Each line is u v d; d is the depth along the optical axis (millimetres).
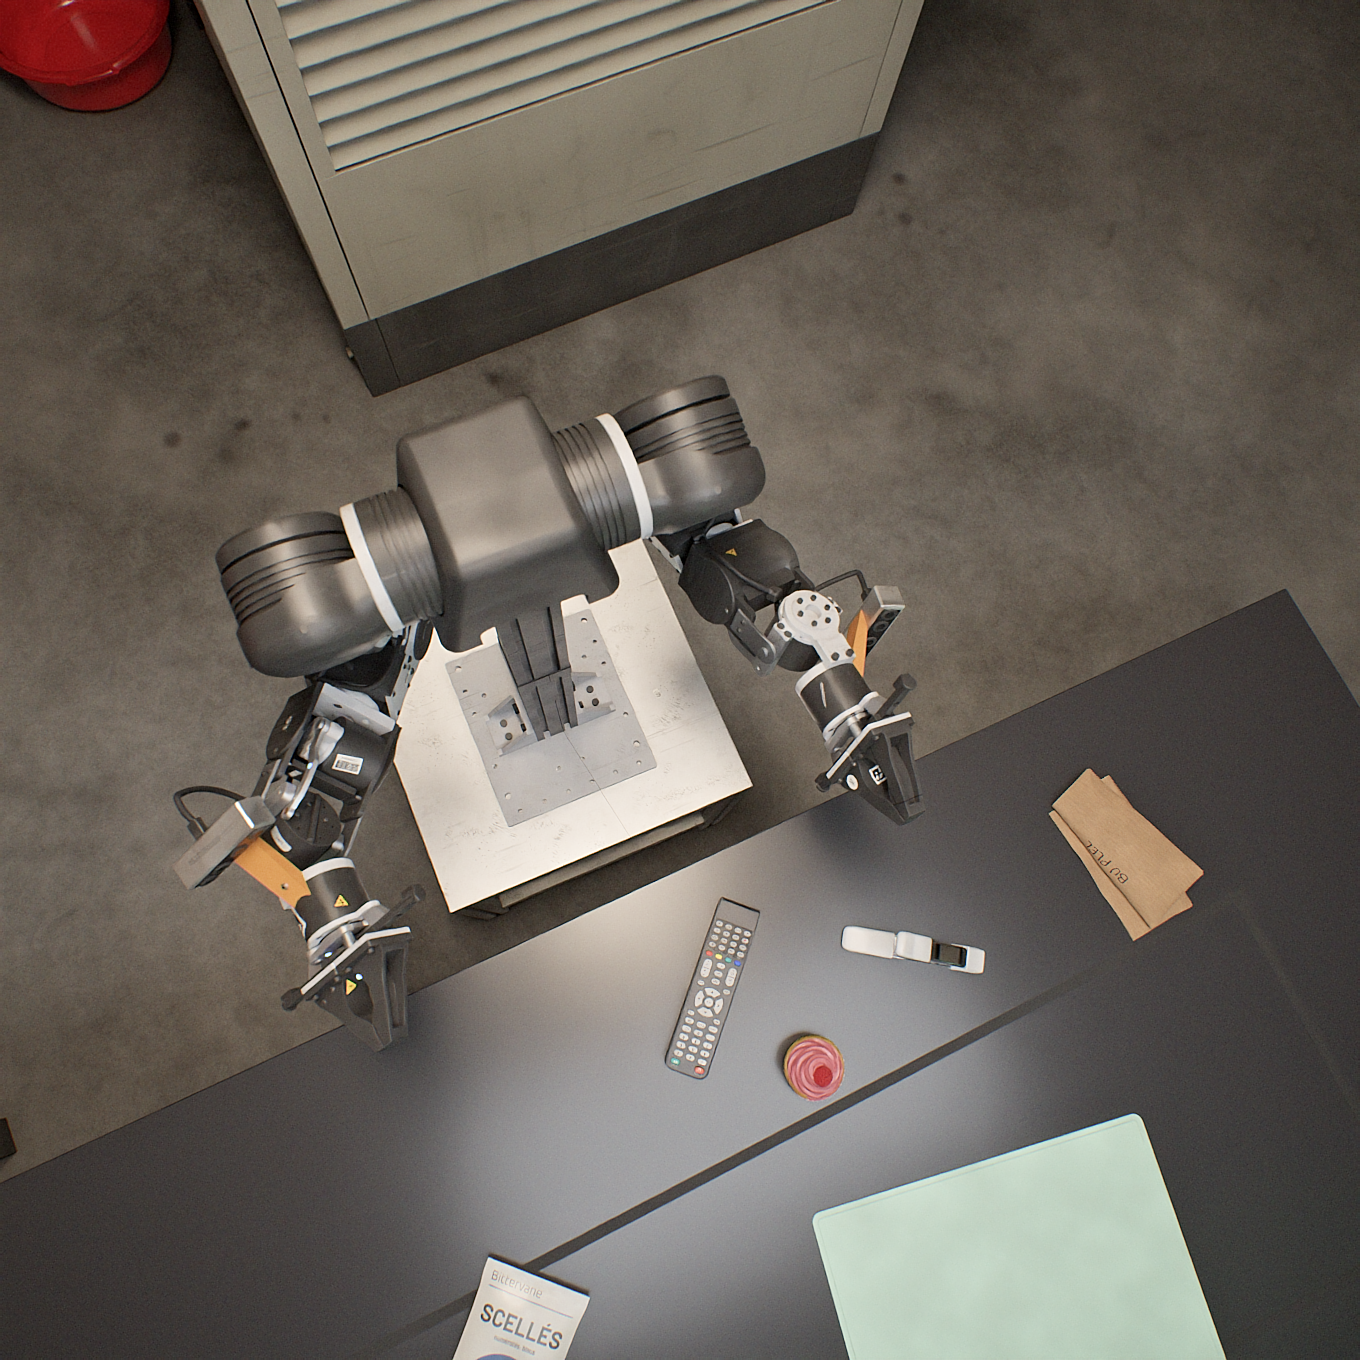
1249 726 1252
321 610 709
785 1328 1059
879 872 1181
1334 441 2184
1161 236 2286
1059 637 2037
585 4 1441
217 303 2106
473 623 784
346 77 1380
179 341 2080
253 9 1234
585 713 1389
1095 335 2213
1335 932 1196
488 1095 1097
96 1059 1742
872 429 2125
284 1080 1089
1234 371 2212
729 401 775
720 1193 1087
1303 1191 1123
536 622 942
